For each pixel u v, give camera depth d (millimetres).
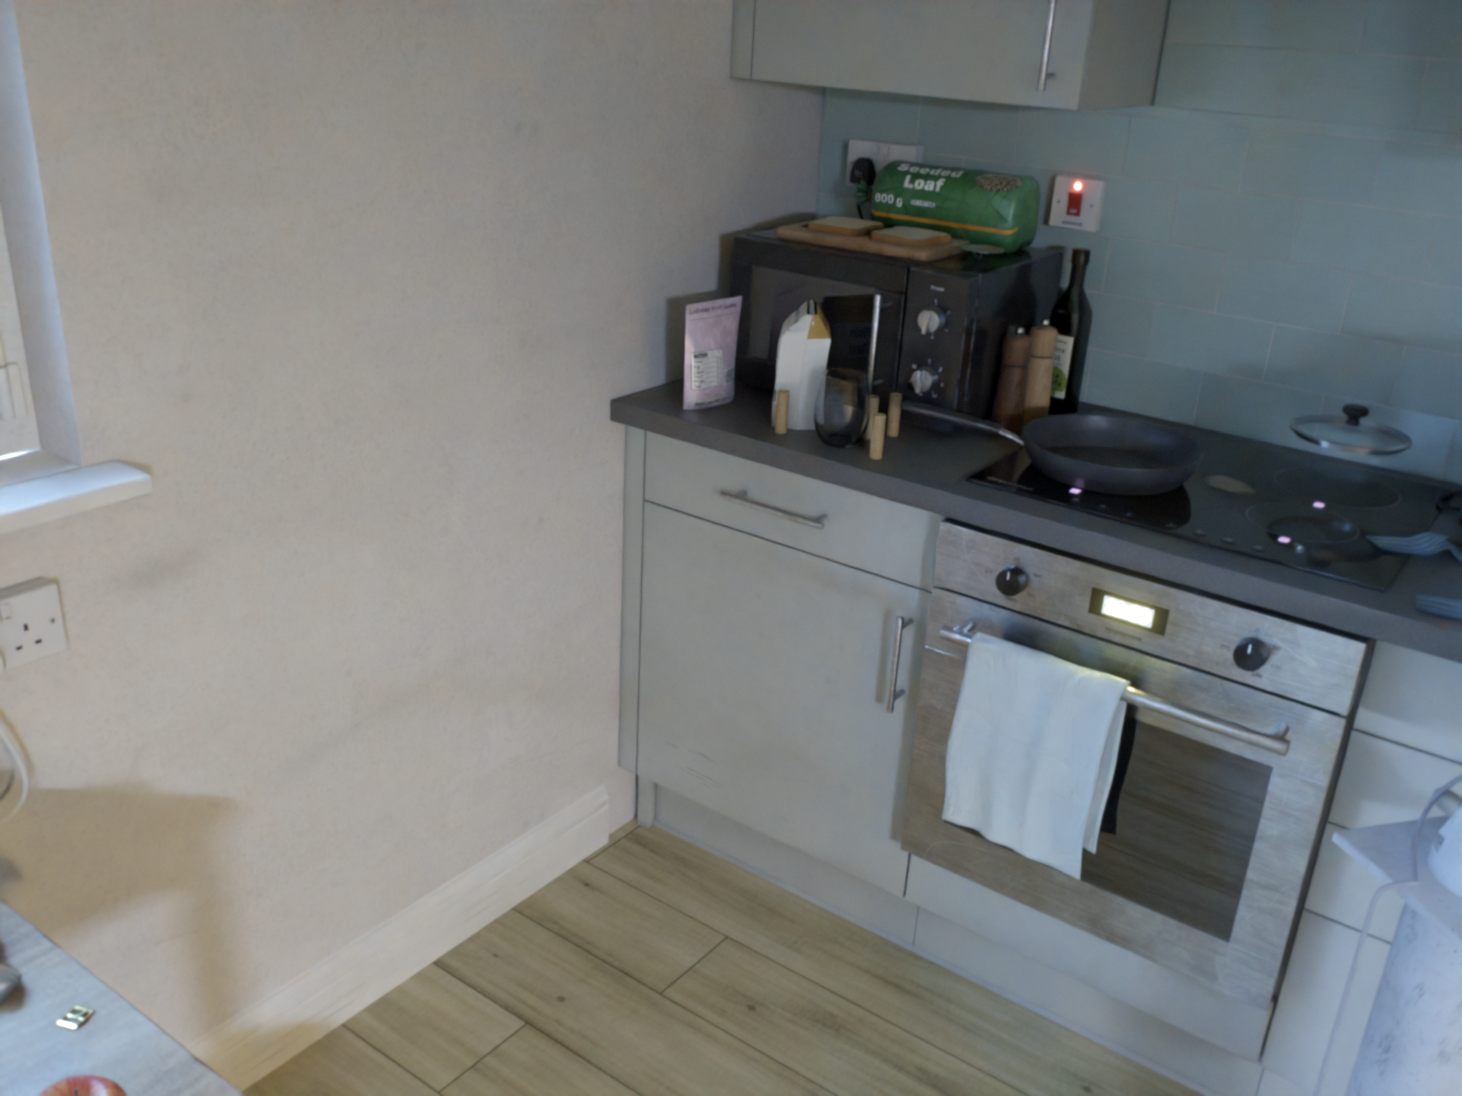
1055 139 2298
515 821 2382
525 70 1914
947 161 2430
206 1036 1921
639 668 2486
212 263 1594
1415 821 1438
